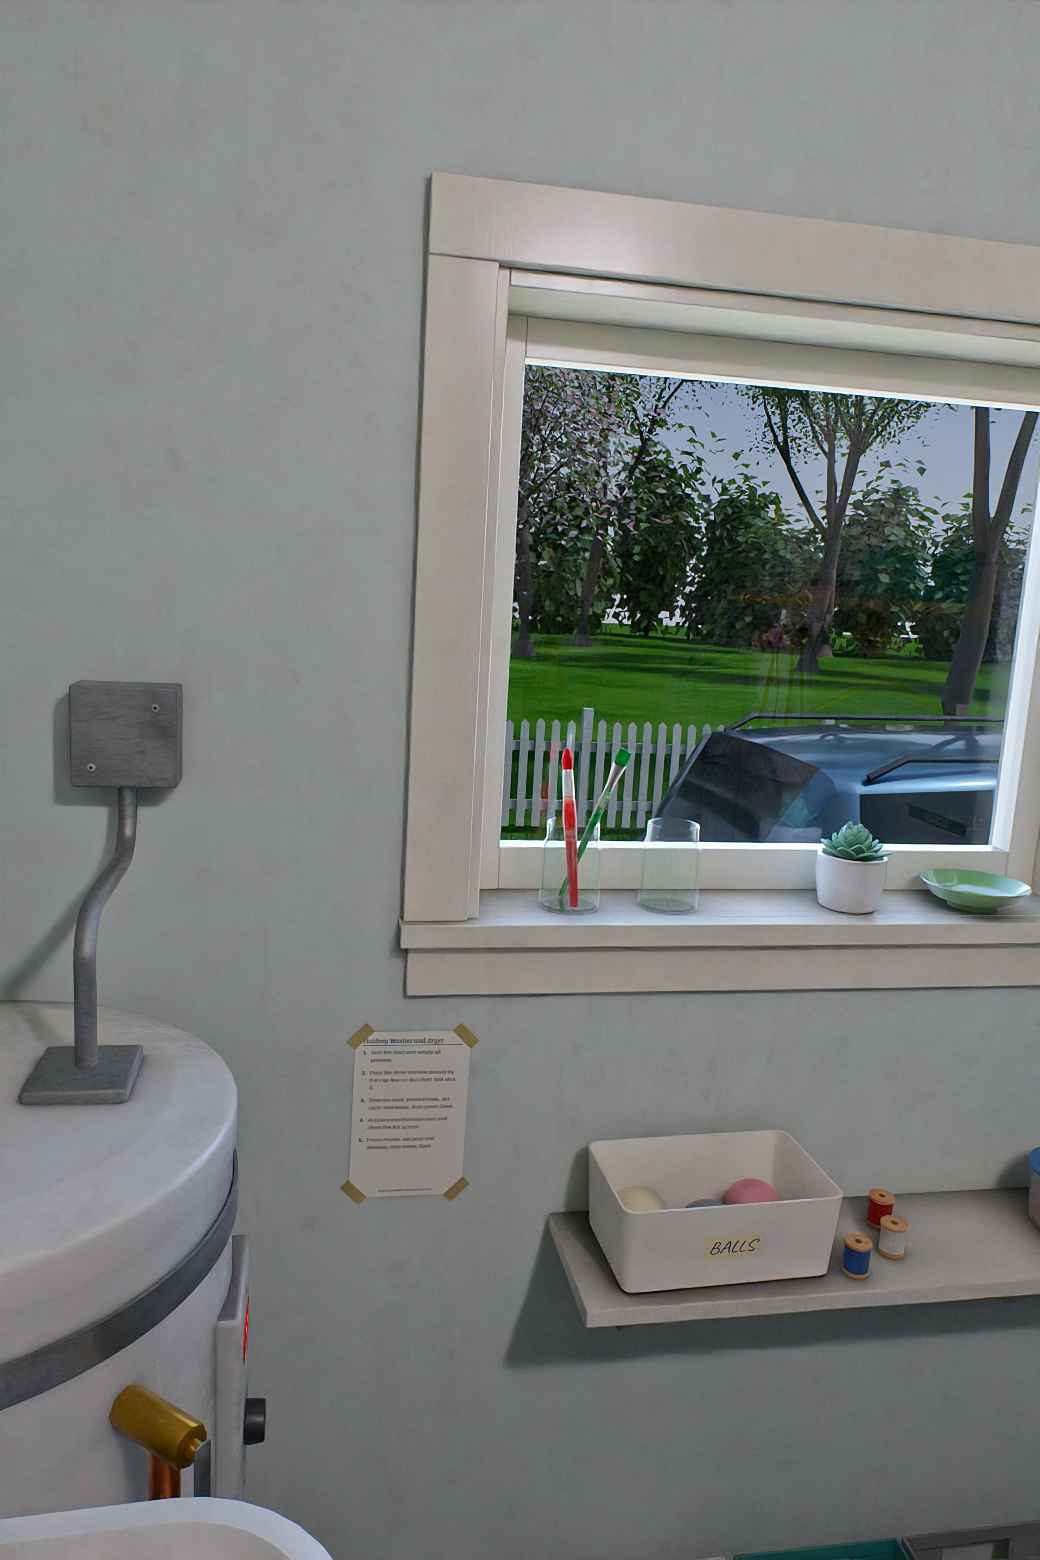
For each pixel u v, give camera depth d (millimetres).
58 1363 714
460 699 1144
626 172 1094
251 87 1021
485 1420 1322
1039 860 1438
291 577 1106
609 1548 1387
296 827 1152
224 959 1164
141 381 1049
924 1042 1338
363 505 1106
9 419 1034
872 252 1136
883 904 1347
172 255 1034
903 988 1319
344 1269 1253
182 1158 811
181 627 1096
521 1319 1306
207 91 1015
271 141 1032
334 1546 1315
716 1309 1138
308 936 1175
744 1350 1371
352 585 1118
